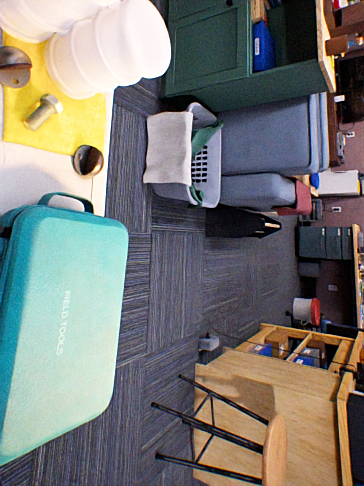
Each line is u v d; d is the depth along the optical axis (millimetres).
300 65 1448
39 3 399
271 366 2059
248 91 1725
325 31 1488
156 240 1793
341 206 4649
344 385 1704
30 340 292
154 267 1763
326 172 4540
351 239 4010
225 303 2475
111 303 378
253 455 1788
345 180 4401
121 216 1570
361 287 4097
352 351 2232
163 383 1764
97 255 364
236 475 1481
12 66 340
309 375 1942
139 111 1736
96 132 465
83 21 459
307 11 1799
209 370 1996
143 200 1719
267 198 1827
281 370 2001
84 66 453
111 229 388
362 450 1510
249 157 1897
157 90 1888
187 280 2037
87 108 454
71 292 331
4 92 354
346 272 4482
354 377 1865
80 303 339
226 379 1932
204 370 2013
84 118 449
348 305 4406
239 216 2162
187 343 1992
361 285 4101
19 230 303
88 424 1326
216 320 2334
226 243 2554
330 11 1451
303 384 1819
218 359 2148
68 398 320
